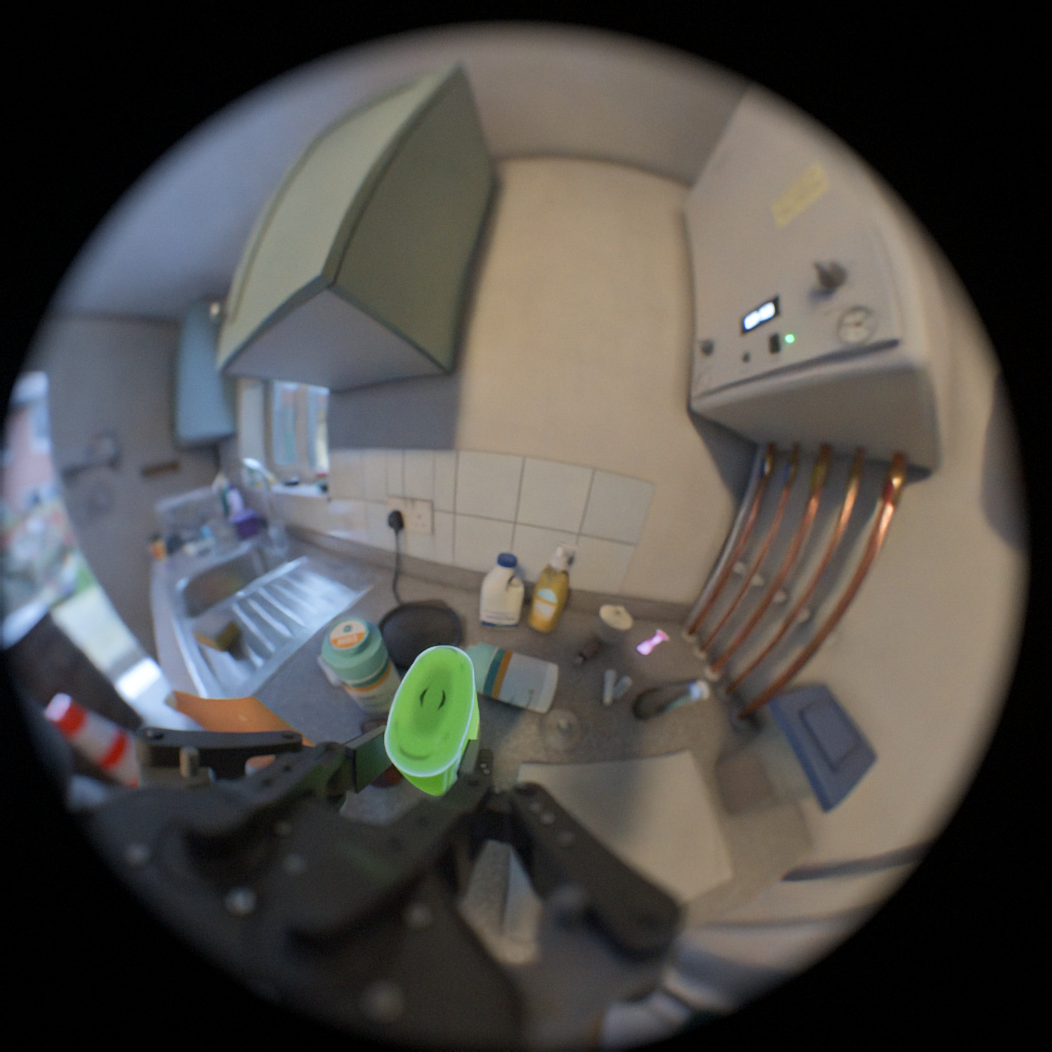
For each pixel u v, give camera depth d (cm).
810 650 10.5
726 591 37.3
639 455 36.7
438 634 37.0
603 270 20.7
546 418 37.2
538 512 44.6
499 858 7.4
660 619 49.0
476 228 16.3
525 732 23.1
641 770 16.0
